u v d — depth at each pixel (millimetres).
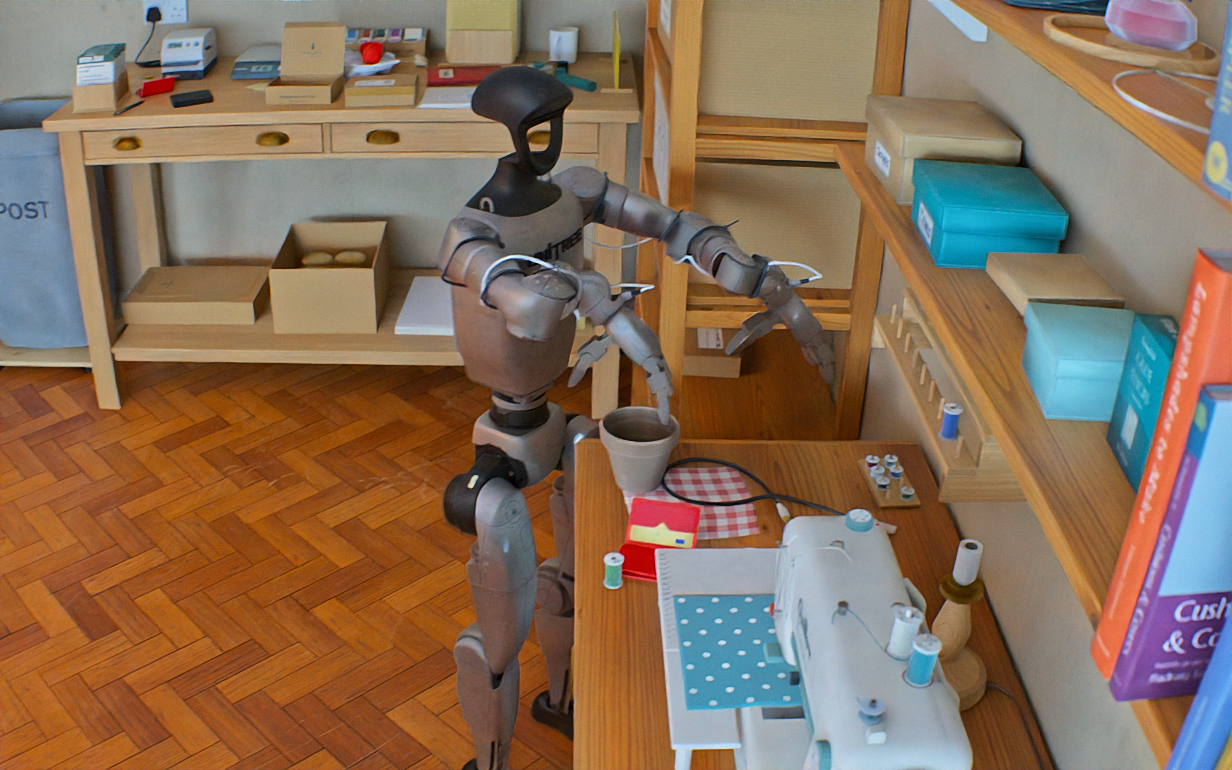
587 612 1538
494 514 1838
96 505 2967
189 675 2434
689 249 1866
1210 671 564
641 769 1294
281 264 3491
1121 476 934
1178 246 1064
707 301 2284
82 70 3007
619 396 3582
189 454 3210
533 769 2265
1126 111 747
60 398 3448
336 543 2891
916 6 1964
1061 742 1299
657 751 1320
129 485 3059
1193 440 618
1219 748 571
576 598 1563
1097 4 1052
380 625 2629
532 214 1735
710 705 1275
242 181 3741
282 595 2700
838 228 2278
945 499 1434
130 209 3767
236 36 3520
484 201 1715
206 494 3044
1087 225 1286
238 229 3817
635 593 1575
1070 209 1335
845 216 2266
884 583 1121
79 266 3190
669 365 2305
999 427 1008
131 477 3093
